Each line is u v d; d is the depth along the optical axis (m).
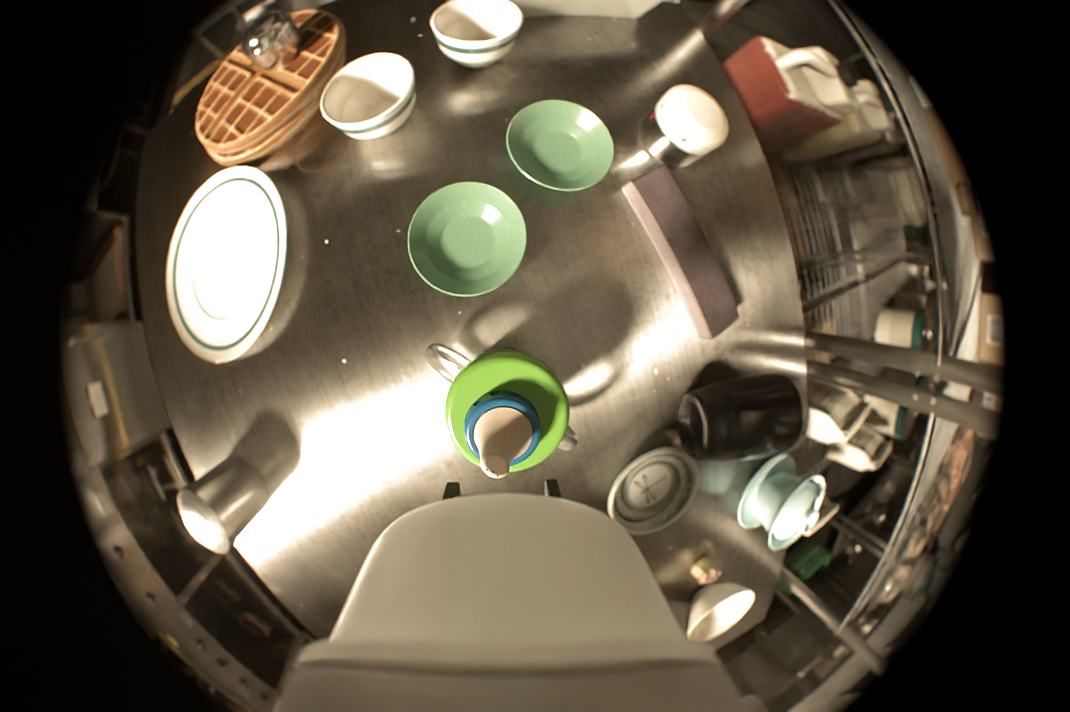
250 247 0.198
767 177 0.255
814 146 0.358
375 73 0.165
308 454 0.238
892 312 0.528
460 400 0.172
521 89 0.213
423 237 0.214
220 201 0.179
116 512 0.322
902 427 0.458
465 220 0.224
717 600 0.284
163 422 0.720
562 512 0.068
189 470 0.923
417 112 0.205
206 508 0.151
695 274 0.237
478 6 0.155
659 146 0.218
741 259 0.264
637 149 0.235
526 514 0.065
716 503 0.309
